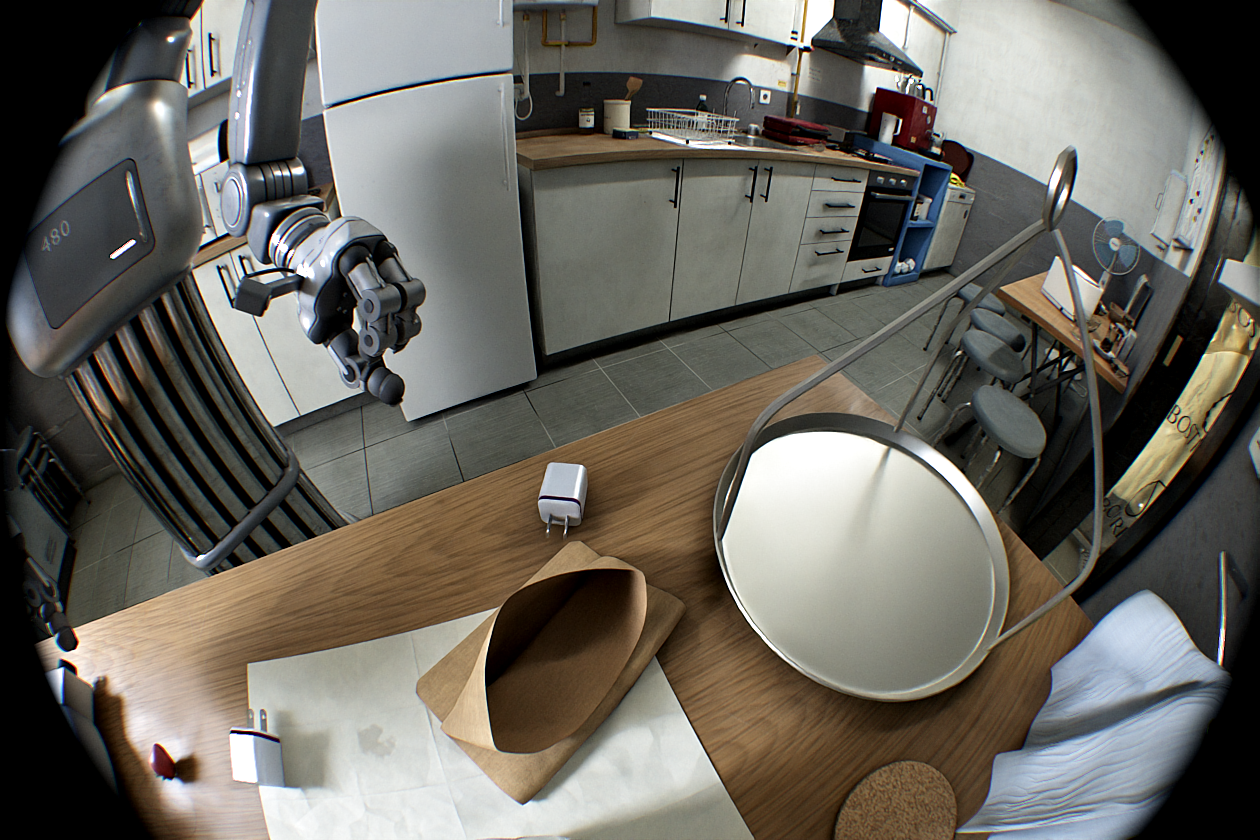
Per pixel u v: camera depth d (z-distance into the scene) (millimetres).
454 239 1237
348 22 628
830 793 183
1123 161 1385
